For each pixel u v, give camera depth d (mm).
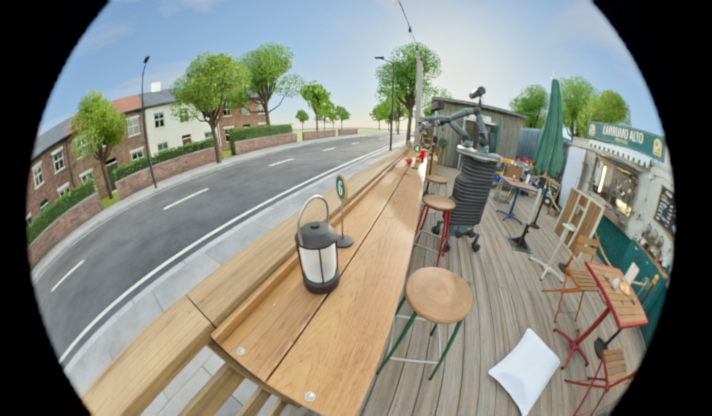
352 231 666
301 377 242
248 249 480
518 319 1132
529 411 406
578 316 847
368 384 235
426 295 728
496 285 1546
